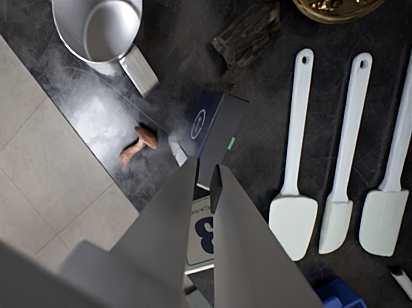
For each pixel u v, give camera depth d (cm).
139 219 5.6
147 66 18.4
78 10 23.9
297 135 27.0
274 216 28.8
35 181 130.9
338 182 27.5
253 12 22.3
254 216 7.1
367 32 24.5
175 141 29.7
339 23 22.7
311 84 26.3
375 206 27.8
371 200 27.8
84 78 29.3
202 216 27.3
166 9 26.3
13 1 28.1
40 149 125.9
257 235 6.0
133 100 29.2
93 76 29.1
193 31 26.5
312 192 29.1
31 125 123.2
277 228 29.4
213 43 25.0
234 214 6.9
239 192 8.9
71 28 22.8
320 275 31.7
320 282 31.9
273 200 28.3
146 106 29.1
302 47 25.5
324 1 22.2
